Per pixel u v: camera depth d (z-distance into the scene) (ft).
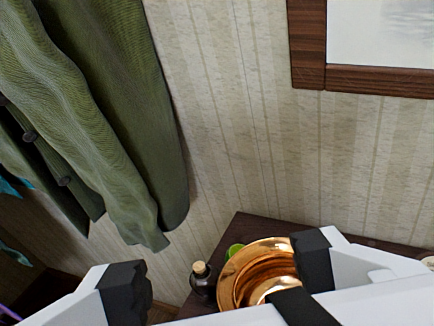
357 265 0.310
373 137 1.379
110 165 1.160
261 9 1.151
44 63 0.867
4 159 1.514
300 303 0.210
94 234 3.124
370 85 1.141
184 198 1.714
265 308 0.218
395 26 1.018
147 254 3.061
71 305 0.287
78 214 1.583
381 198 1.613
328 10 1.046
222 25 1.238
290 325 0.187
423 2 0.947
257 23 1.191
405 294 0.212
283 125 1.484
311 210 1.848
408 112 1.250
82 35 0.977
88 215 1.569
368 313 0.199
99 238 3.156
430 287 0.215
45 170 1.403
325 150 1.510
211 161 1.820
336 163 1.544
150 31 1.355
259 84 1.371
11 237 3.975
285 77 1.310
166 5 1.252
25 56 0.853
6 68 0.909
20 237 3.932
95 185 1.382
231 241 1.890
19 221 3.536
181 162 1.644
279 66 1.284
